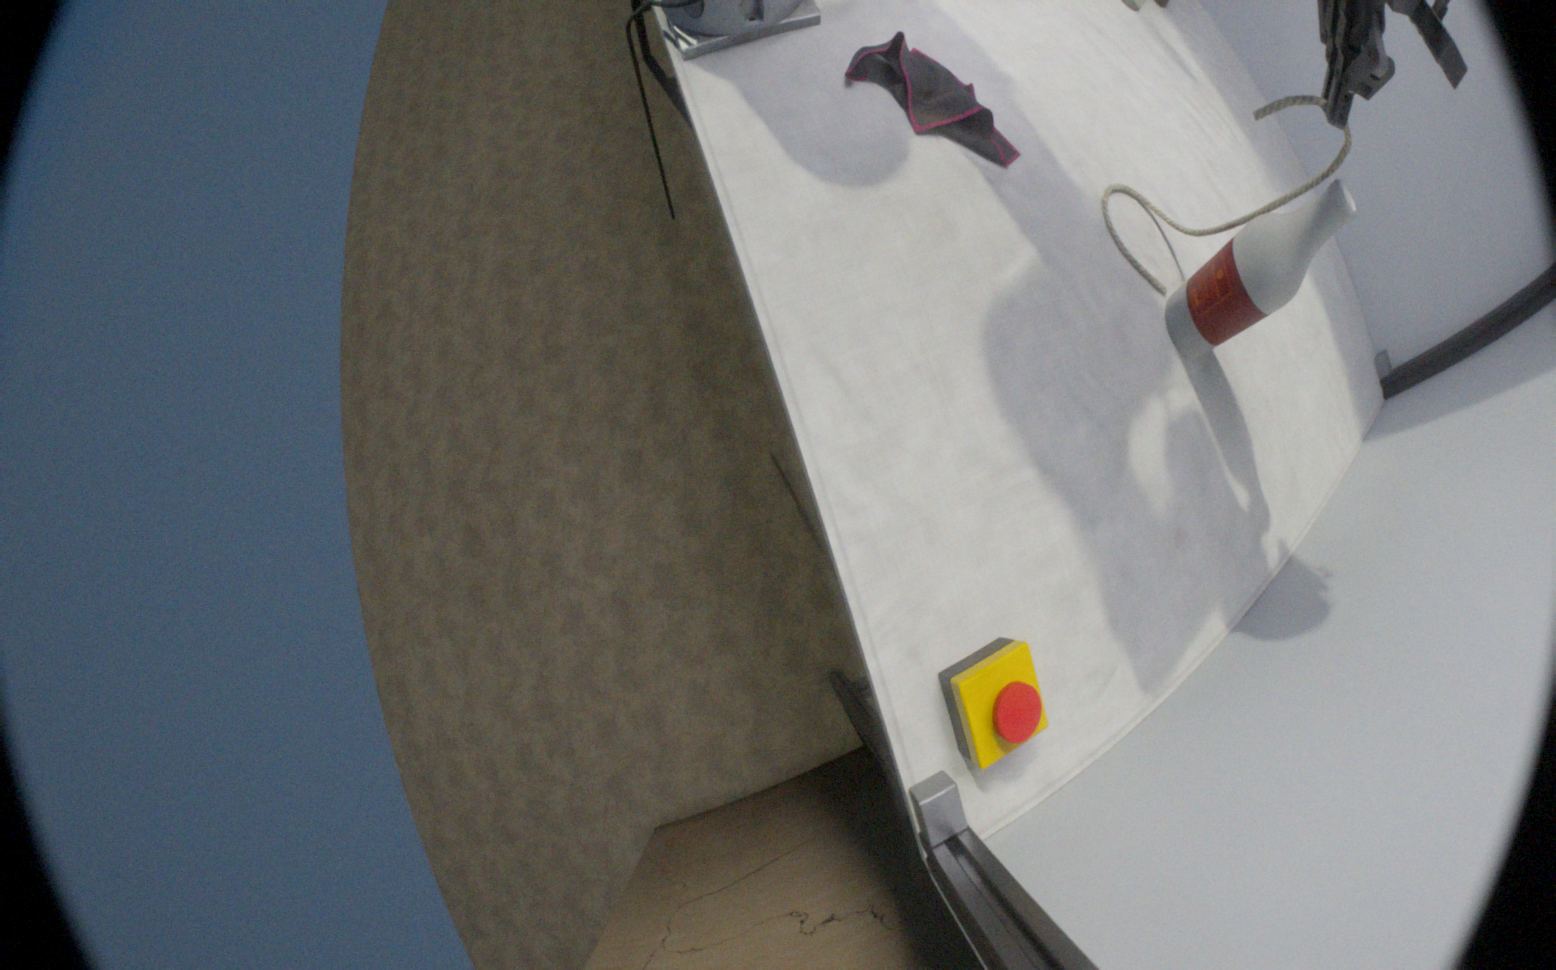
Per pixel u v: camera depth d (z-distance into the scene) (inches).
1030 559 16.57
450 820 41.85
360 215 56.13
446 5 65.57
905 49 19.42
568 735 44.35
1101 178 19.83
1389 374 17.30
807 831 32.09
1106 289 18.64
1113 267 18.87
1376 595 8.36
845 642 46.37
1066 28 22.14
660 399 50.57
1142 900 7.90
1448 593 4.30
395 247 54.70
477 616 46.30
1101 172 19.91
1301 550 15.80
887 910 20.12
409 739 43.38
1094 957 7.32
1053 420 17.51
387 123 59.68
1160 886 7.86
